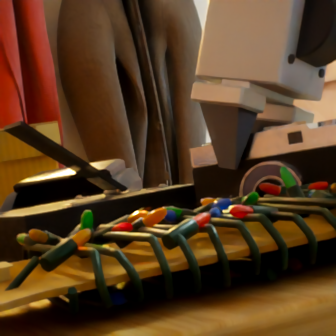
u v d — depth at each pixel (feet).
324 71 1.823
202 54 1.791
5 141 3.081
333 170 1.695
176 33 7.088
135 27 7.068
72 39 6.957
